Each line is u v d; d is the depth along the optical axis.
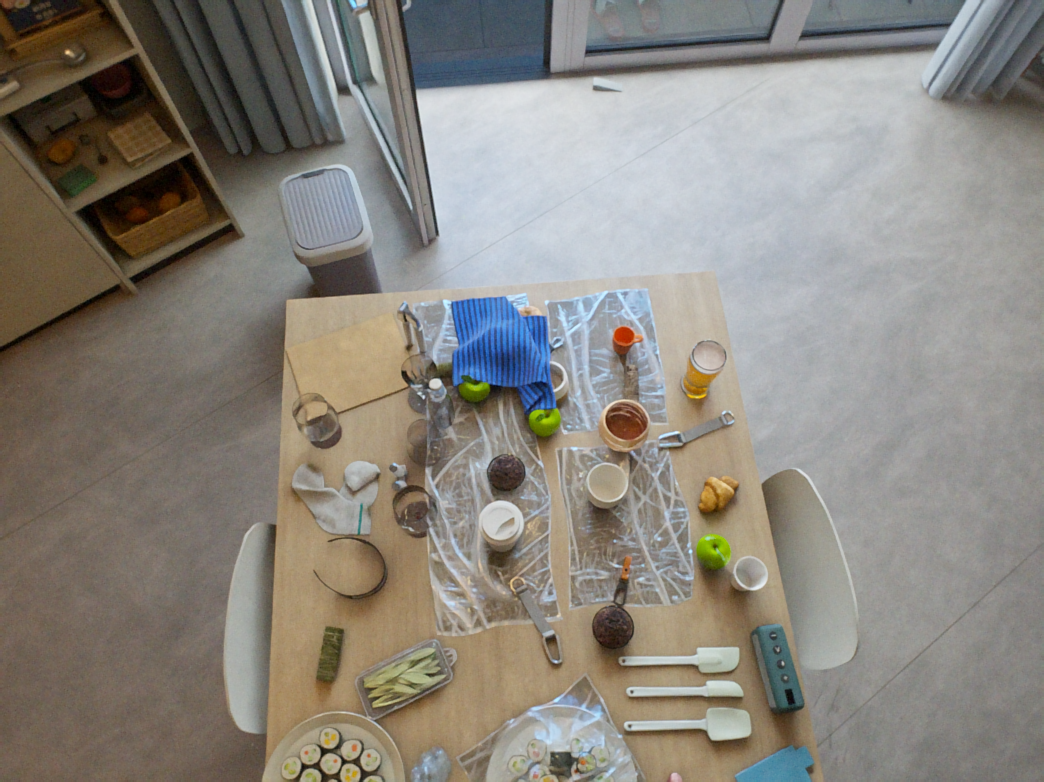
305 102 2.961
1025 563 2.508
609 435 1.759
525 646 1.669
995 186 3.117
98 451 2.646
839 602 1.701
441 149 3.179
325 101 2.984
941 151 3.187
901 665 2.380
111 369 2.771
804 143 3.201
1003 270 2.957
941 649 2.400
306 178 2.534
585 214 3.052
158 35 2.824
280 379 2.758
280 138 3.103
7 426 2.681
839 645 1.682
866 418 2.709
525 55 3.390
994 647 2.403
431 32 3.441
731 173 3.136
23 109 2.493
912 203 3.081
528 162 3.154
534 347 1.887
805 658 1.789
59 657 2.378
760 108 3.275
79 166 2.468
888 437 2.681
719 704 1.624
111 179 2.488
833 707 2.331
